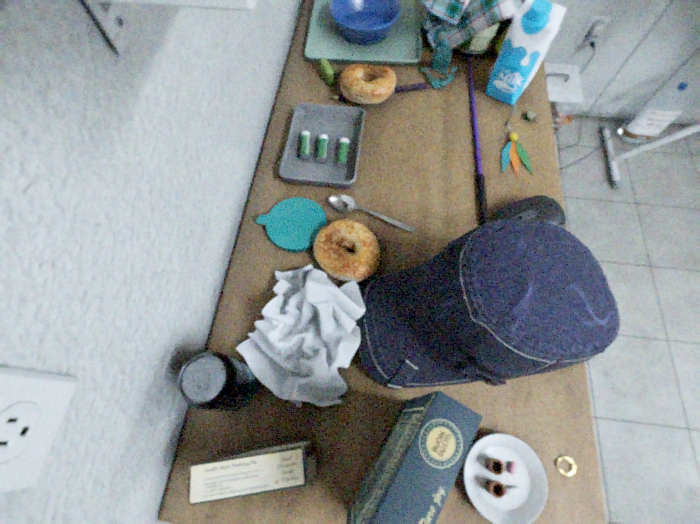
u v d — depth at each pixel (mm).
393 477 239
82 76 237
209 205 435
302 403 431
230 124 470
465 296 333
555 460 404
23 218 208
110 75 261
